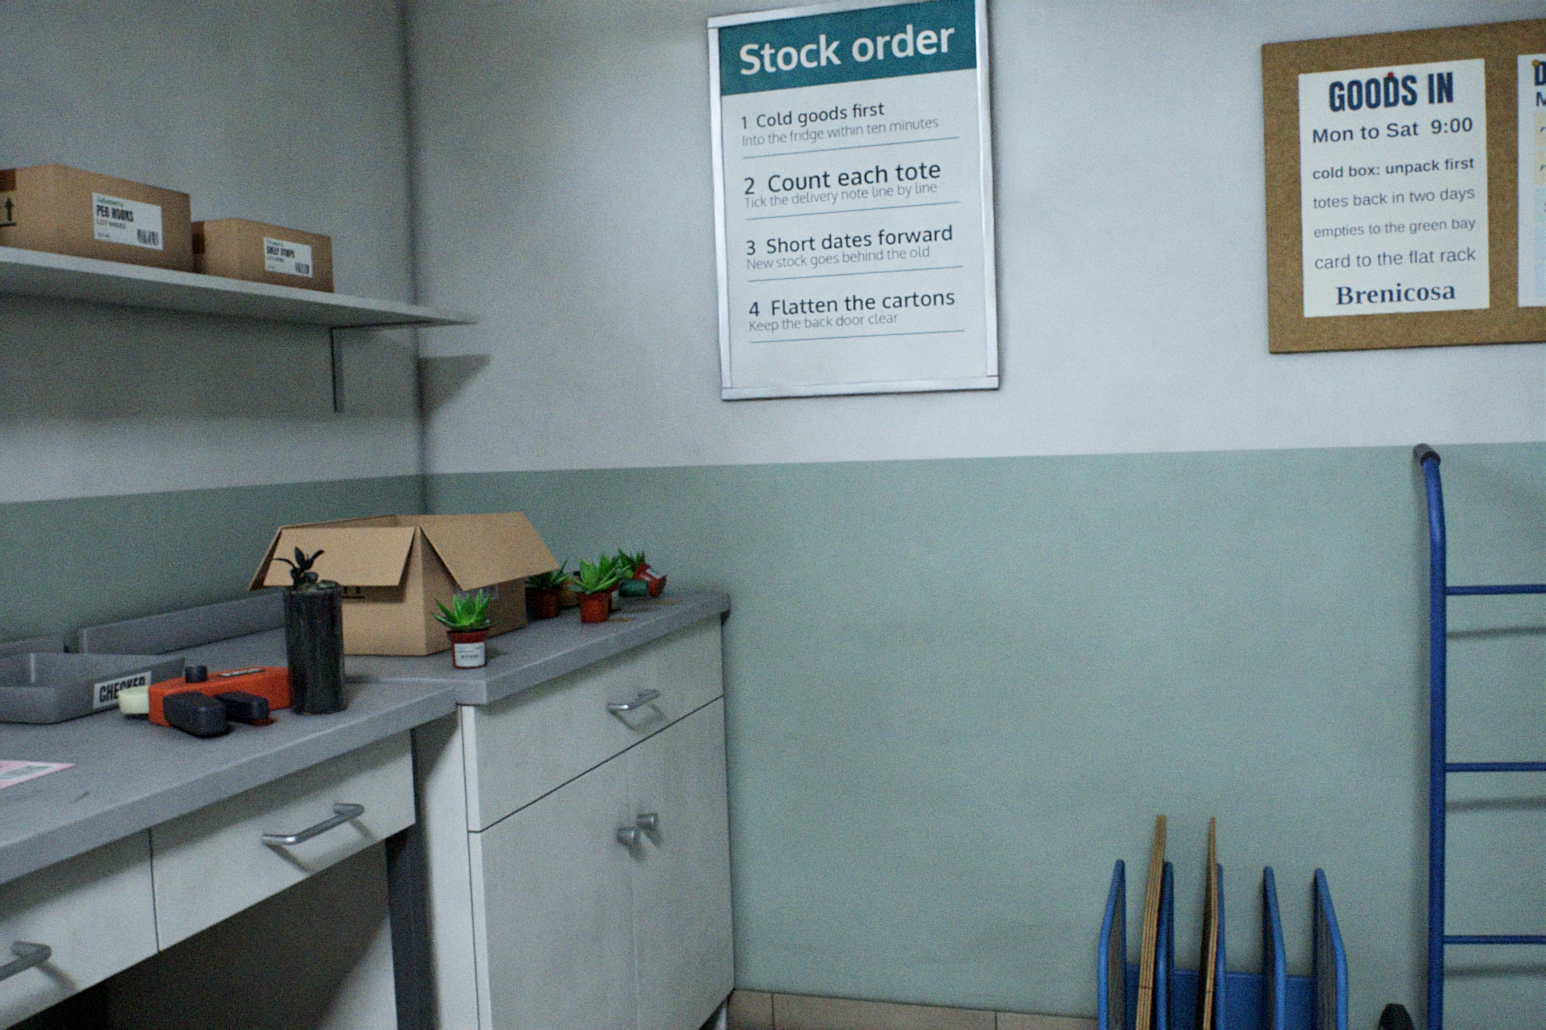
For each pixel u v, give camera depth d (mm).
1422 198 2349
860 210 2639
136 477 2152
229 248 2073
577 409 2849
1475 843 2403
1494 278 2325
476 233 2890
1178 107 2468
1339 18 2379
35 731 1556
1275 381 2452
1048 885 2630
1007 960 2663
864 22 2612
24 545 1937
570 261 2832
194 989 1989
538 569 2237
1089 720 2587
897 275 2627
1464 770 2212
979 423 2611
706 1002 2640
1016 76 2548
